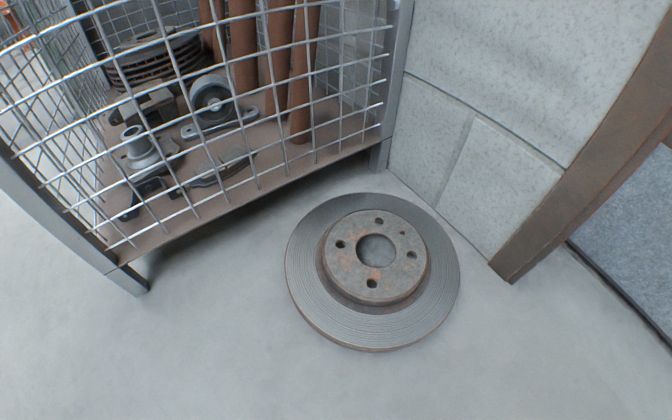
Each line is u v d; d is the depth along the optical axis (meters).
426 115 0.379
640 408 0.221
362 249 0.418
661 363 0.249
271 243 0.429
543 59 0.206
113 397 0.277
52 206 0.216
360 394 0.290
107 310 0.354
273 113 0.478
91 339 0.324
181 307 0.362
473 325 0.333
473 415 0.262
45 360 0.295
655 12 0.108
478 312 0.344
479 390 0.280
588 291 0.344
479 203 0.365
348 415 0.275
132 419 0.262
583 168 0.212
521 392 0.271
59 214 0.224
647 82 0.133
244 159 0.411
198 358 0.317
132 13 0.600
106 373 0.295
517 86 0.244
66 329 0.330
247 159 0.417
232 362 0.316
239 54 0.499
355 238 0.379
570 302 0.337
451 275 0.360
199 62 0.610
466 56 0.278
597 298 0.334
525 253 0.317
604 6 0.138
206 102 0.436
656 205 0.245
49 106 0.879
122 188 0.403
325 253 0.365
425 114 0.380
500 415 0.257
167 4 0.656
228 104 0.461
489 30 0.238
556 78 0.204
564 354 0.291
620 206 0.293
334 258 0.360
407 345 0.306
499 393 0.274
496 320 0.334
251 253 0.418
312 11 0.299
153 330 0.339
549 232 0.274
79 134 0.690
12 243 0.433
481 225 0.379
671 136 0.203
